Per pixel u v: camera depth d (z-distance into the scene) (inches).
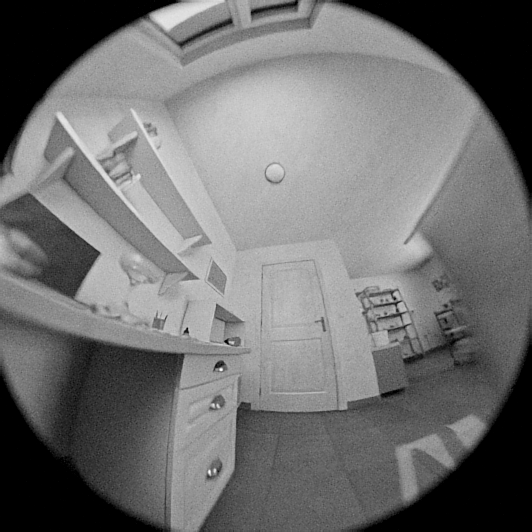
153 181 25.58
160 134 28.08
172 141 33.95
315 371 46.67
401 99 18.09
